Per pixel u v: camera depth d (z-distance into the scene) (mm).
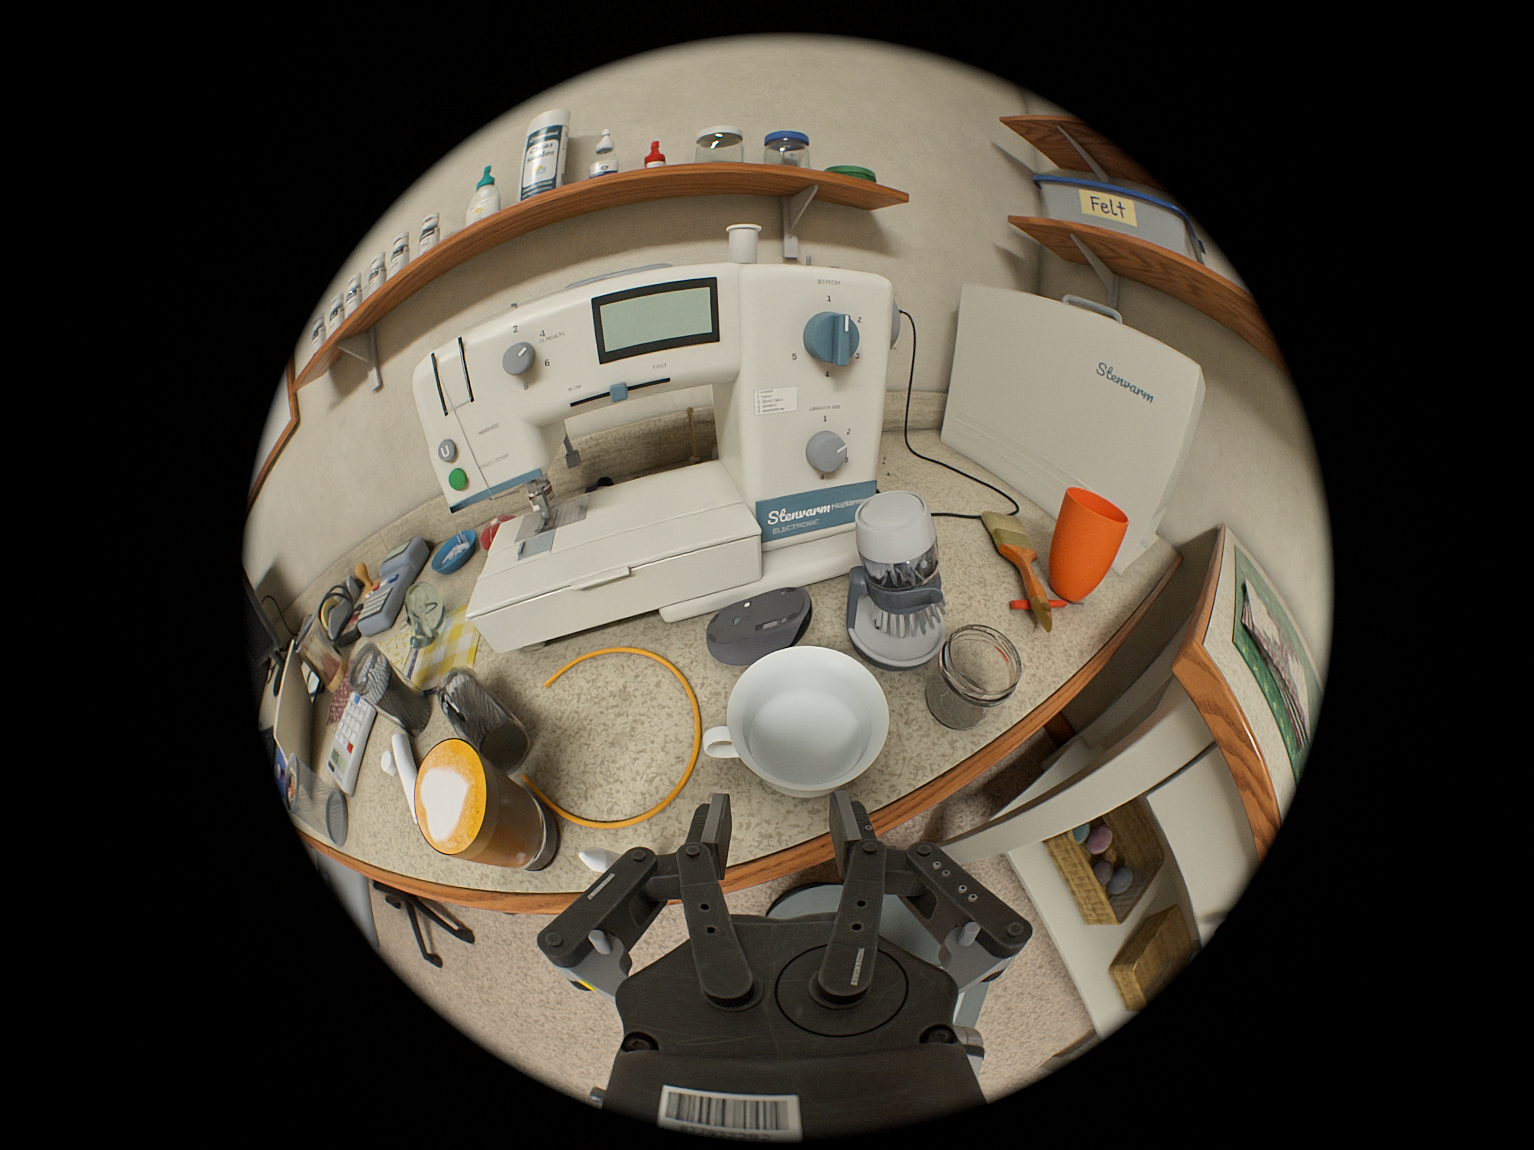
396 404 269
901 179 324
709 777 230
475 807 110
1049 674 280
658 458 574
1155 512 307
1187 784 127
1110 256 239
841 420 283
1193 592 419
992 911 59
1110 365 282
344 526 292
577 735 245
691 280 172
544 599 248
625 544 278
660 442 557
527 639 263
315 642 155
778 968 52
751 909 644
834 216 377
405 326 194
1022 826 368
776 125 208
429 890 98
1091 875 355
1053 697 262
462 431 165
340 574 315
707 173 214
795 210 336
